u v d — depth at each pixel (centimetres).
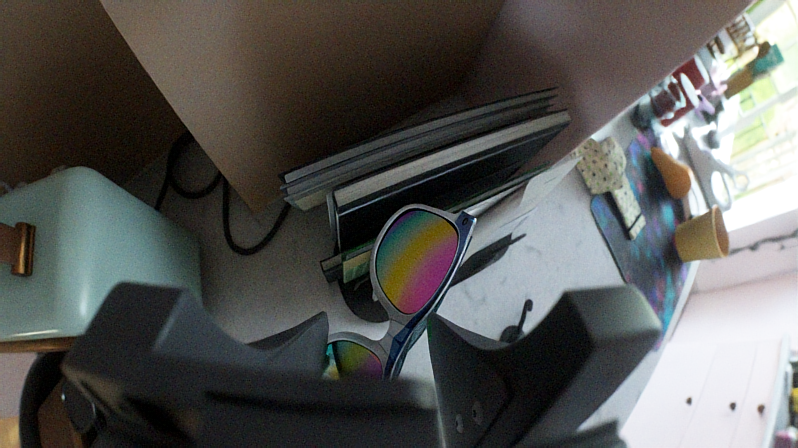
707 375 96.4
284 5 14.4
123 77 20.4
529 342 5.4
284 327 31.4
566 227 41.4
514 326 35.9
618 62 20.1
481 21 28.5
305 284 32.9
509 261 38.3
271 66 17.7
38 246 10.2
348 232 24.6
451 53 31.2
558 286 39.0
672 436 91.2
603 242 42.5
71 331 10.5
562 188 42.8
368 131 35.6
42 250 10.3
